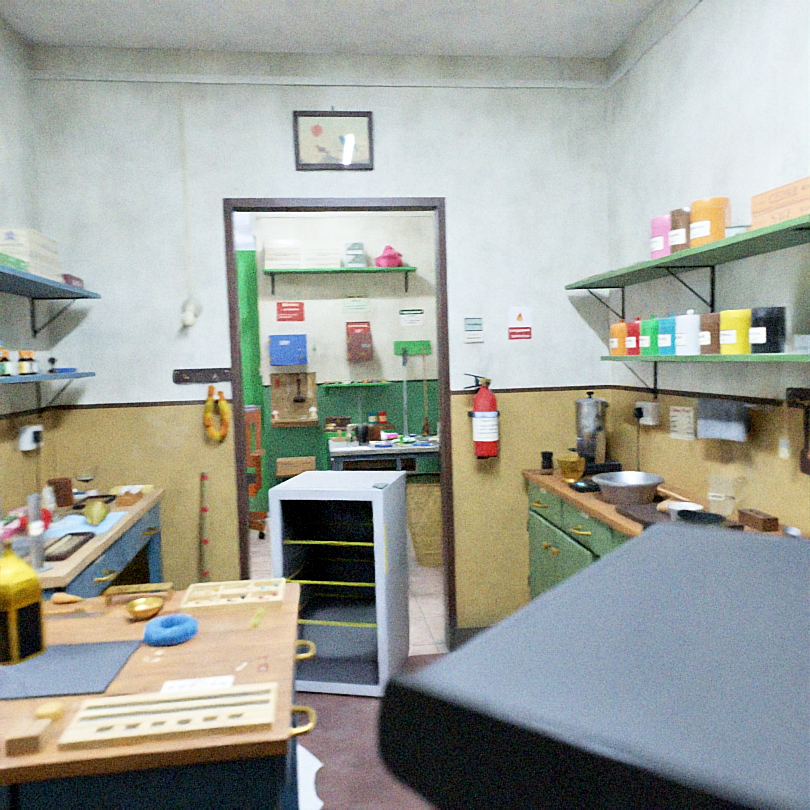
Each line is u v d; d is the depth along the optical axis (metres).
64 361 2.962
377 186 3.072
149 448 3.024
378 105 3.052
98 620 1.605
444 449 3.172
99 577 2.113
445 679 0.531
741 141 2.213
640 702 0.489
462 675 0.536
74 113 2.909
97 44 2.880
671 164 2.638
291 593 1.741
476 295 3.153
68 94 2.902
